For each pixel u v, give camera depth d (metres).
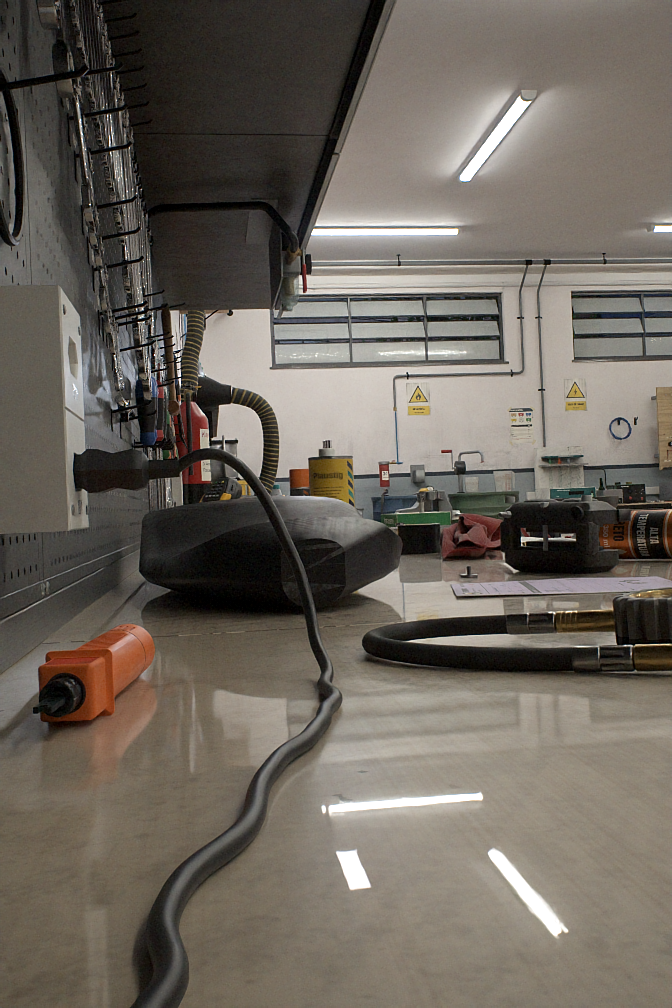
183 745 0.358
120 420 1.310
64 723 0.405
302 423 8.070
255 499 1.263
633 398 8.459
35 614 0.652
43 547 0.670
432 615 0.740
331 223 6.972
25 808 0.288
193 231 2.310
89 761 0.340
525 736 0.349
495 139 5.382
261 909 0.207
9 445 0.479
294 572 0.519
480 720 0.378
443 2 3.964
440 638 0.612
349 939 0.191
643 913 0.197
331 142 1.775
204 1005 0.168
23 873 0.234
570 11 4.081
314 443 8.082
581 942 0.186
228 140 1.755
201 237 2.363
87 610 0.900
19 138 0.601
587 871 0.221
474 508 7.643
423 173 6.002
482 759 0.320
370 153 5.623
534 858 0.230
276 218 2.052
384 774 0.307
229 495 1.951
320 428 8.090
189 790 0.299
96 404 1.037
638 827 0.248
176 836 0.257
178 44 1.389
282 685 0.471
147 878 0.228
